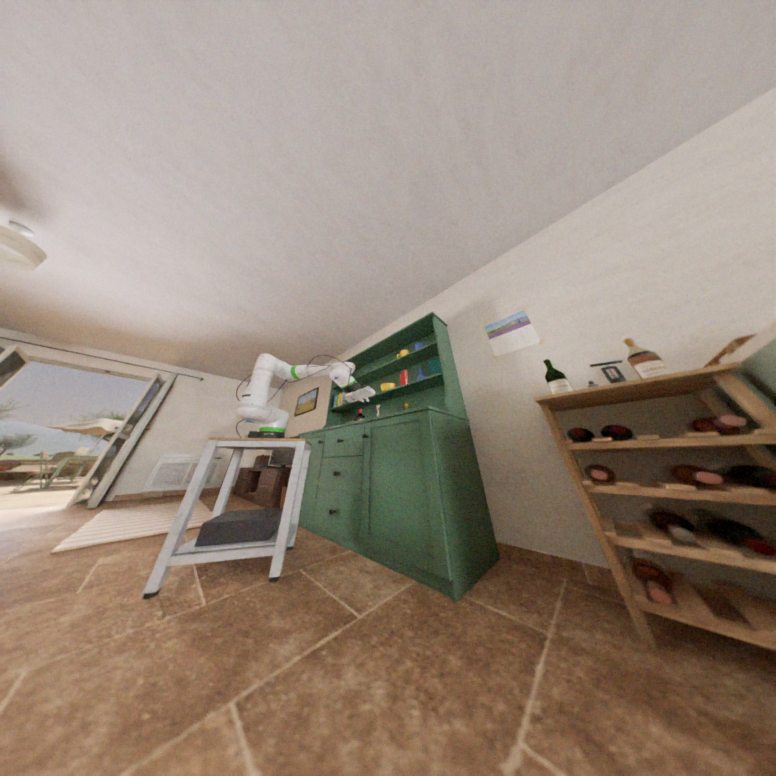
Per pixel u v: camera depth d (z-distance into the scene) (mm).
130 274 1688
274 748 318
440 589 693
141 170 1089
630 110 914
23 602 657
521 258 1422
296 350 2860
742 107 907
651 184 1042
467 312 1588
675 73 827
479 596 669
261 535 852
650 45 770
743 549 575
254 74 822
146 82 837
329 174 1110
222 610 615
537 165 1082
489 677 419
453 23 729
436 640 506
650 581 514
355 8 703
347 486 1164
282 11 707
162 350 2833
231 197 1203
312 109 904
